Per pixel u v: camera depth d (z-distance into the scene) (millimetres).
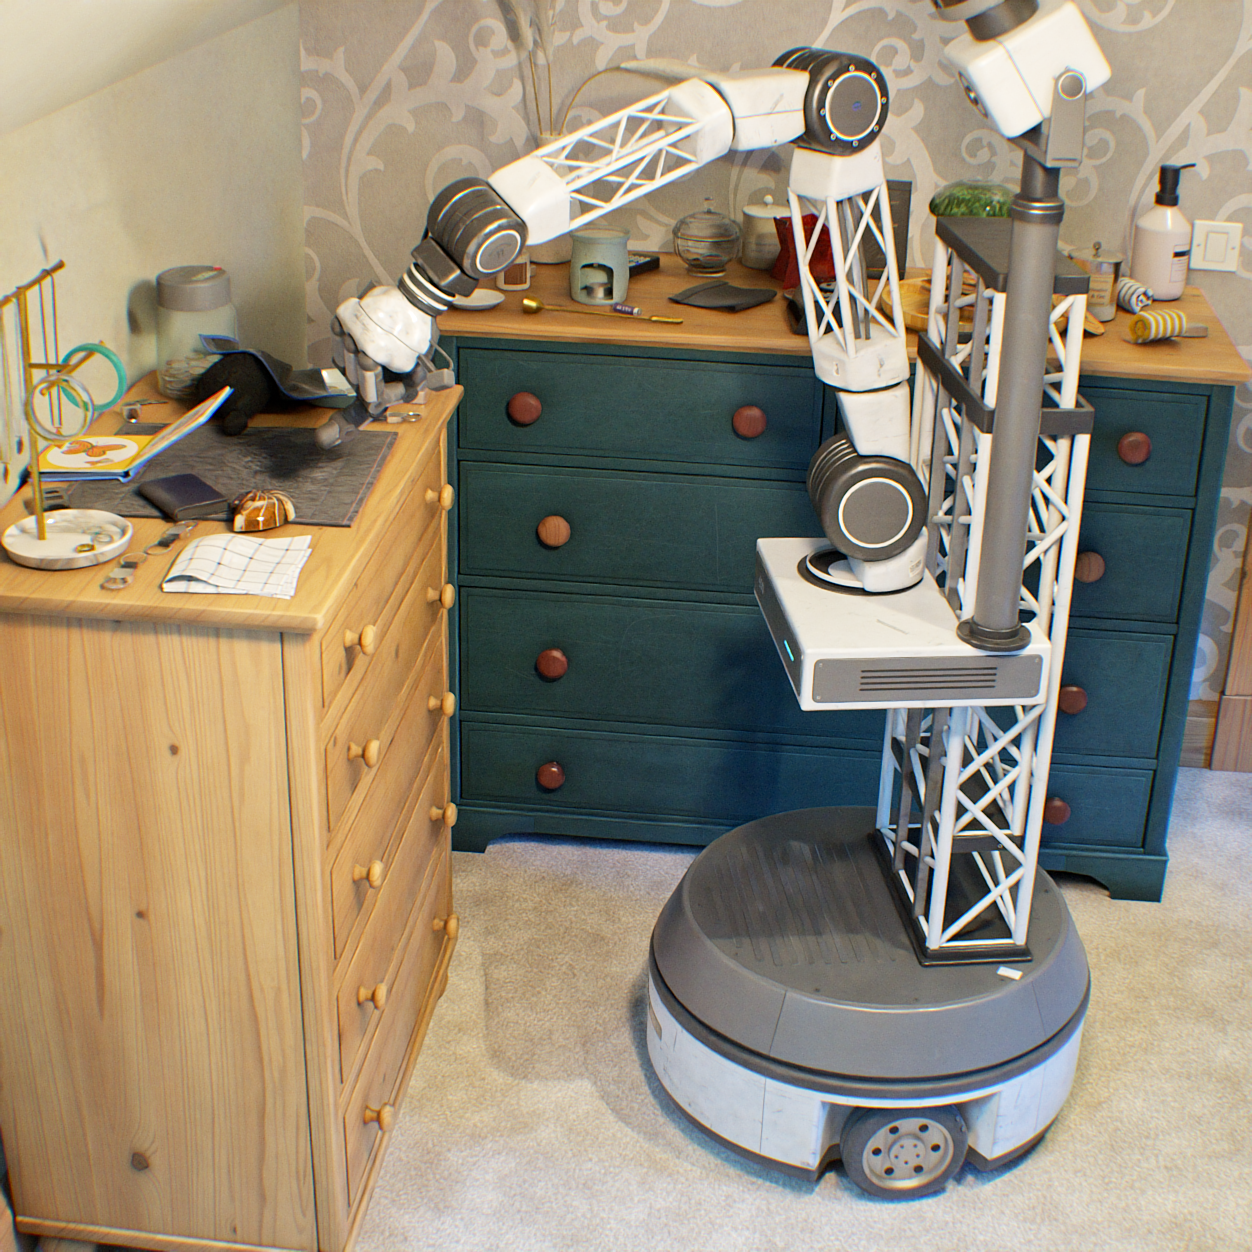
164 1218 2376
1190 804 3681
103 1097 2307
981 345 2381
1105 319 3176
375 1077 2511
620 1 3352
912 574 2509
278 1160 2319
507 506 3186
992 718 3258
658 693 3295
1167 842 3550
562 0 3360
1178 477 3062
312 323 3636
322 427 2215
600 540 3195
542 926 3242
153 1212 2374
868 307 2382
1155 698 3216
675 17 3355
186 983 2227
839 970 2616
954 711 2489
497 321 3055
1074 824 3323
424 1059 2904
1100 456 3061
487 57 3411
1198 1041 2997
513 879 3371
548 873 3393
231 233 3128
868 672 2367
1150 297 3241
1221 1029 3027
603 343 3059
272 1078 2270
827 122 2246
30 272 2332
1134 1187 2682
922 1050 2539
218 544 2113
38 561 2073
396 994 2618
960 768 2544
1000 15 2059
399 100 3455
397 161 3500
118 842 2159
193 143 2899
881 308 3202
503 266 2127
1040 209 2162
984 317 2367
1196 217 3408
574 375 3088
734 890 2789
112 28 2116
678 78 3299
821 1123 2588
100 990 2243
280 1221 2358
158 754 2108
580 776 3371
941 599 2498
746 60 3374
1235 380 2973
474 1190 2642
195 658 2057
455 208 2085
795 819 2977
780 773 3334
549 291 3226
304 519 2229
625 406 3100
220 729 2088
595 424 3117
